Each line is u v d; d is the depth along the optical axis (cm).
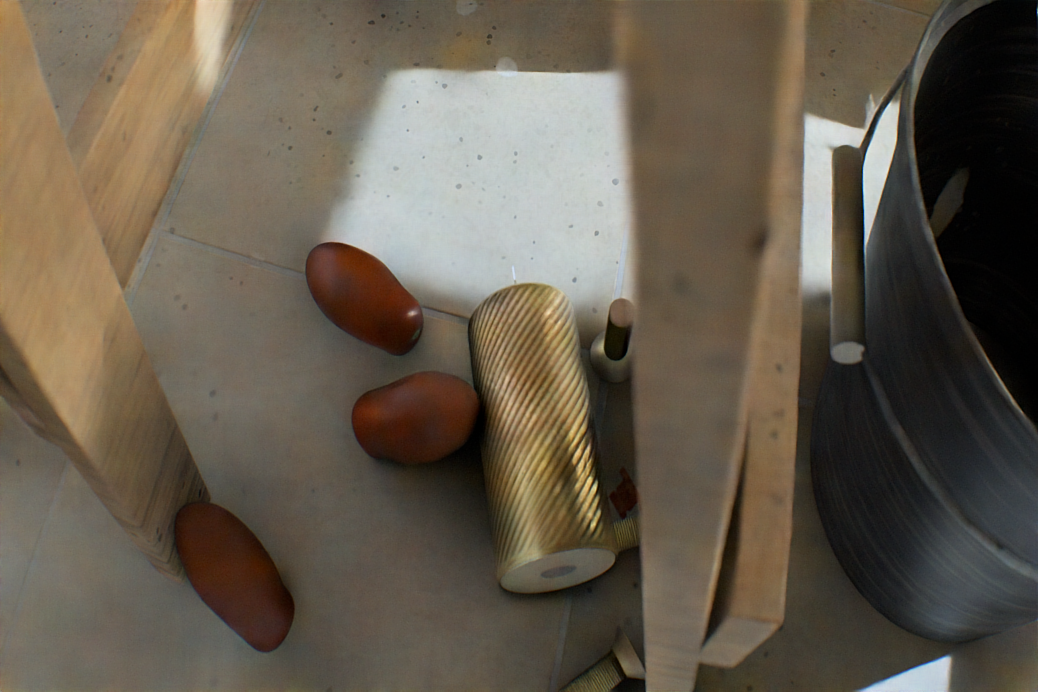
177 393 50.9
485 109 63.4
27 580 43.6
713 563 19.2
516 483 42.7
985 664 42.4
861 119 64.0
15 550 44.4
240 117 62.6
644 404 14.2
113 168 31.5
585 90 64.6
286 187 59.4
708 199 10.2
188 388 51.1
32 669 40.7
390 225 58.0
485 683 42.8
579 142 62.1
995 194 47.5
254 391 51.3
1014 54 41.1
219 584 39.2
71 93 63.6
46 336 24.0
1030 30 40.1
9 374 24.6
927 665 42.7
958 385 28.9
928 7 71.1
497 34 67.4
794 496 48.6
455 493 48.5
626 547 45.9
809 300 55.6
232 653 42.8
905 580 39.2
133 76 32.0
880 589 42.3
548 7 69.1
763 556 22.9
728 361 12.7
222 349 52.7
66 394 26.1
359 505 47.9
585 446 44.2
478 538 47.1
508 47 66.7
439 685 42.7
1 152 19.7
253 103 63.3
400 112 63.1
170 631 43.1
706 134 9.5
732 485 16.1
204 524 39.7
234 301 54.5
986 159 45.9
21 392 25.7
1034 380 51.4
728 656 25.5
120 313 29.8
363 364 52.6
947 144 44.4
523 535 41.2
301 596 44.8
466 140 61.9
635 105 9.4
